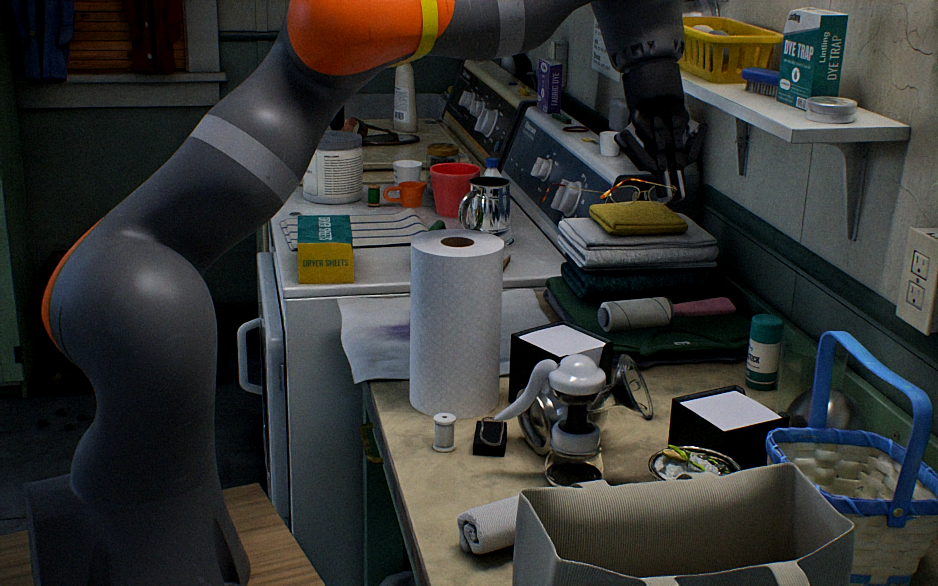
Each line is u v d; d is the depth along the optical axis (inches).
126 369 49.76
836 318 65.31
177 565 54.09
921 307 54.66
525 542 38.83
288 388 81.54
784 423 54.24
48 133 150.98
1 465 128.79
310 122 55.12
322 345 80.90
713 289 80.03
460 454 58.36
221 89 153.51
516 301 78.71
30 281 150.81
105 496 52.90
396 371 67.44
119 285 49.79
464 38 55.70
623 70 60.33
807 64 59.74
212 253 55.23
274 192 53.47
